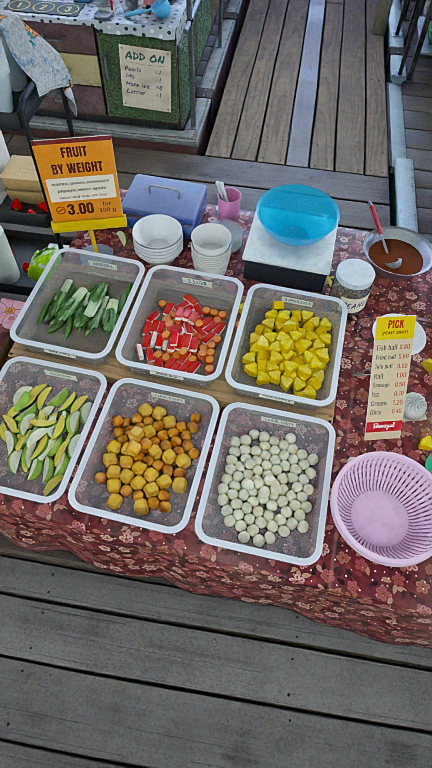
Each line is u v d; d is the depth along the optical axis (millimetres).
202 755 1373
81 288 1545
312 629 1543
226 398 1397
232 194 1771
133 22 2384
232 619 1554
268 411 1332
